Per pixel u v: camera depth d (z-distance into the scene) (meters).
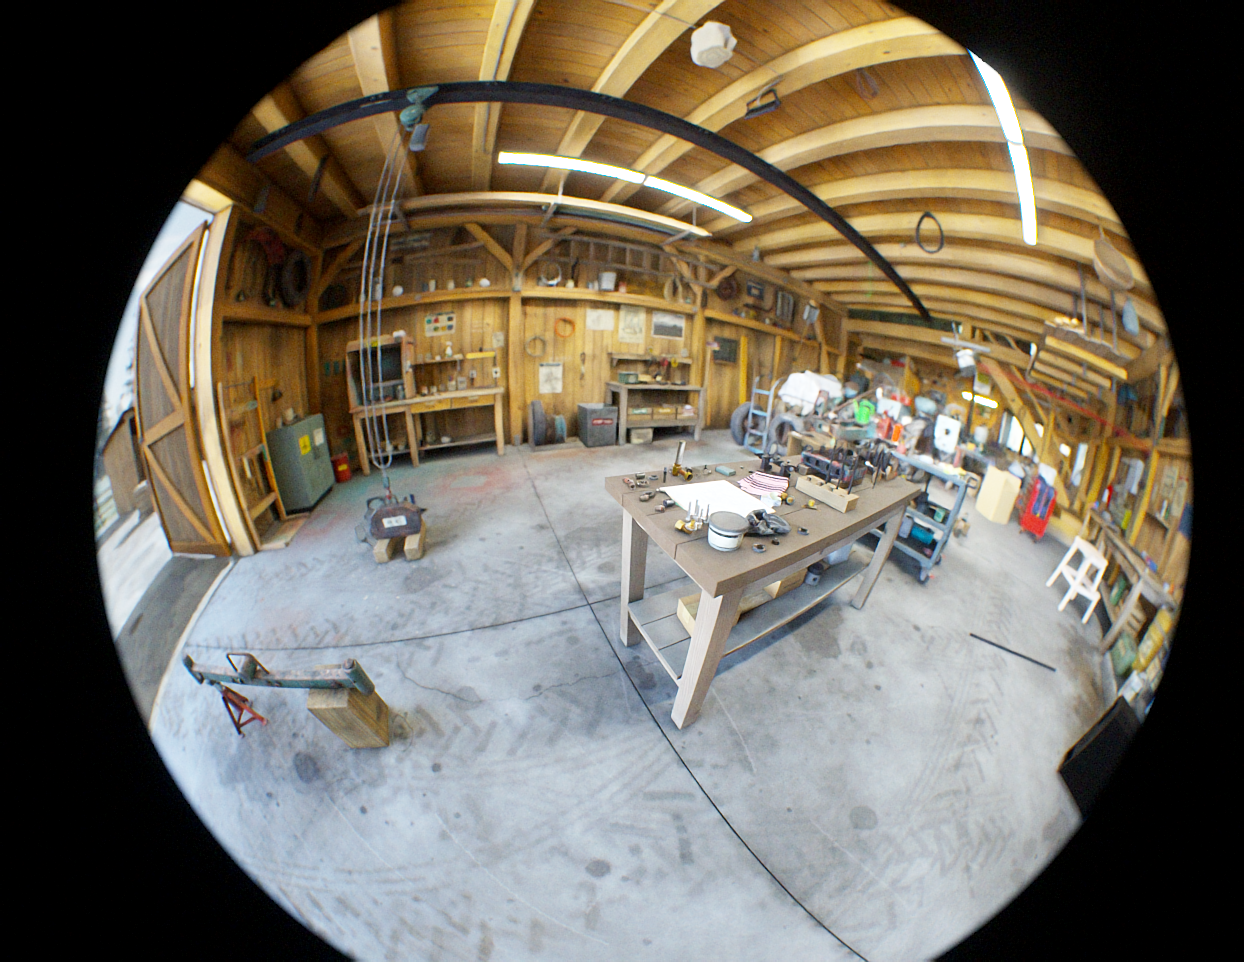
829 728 0.891
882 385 4.313
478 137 1.255
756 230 3.751
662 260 4.161
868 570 1.473
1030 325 2.004
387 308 2.684
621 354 4.337
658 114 1.237
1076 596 0.954
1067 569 1.063
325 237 1.618
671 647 1.014
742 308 5.160
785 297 5.434
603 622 1.472
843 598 1.639
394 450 3.208
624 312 4.291
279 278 1.194
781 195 2.502
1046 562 1.641
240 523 1.102
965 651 1.053
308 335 2.135
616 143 1.858
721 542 0.680
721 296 4.809
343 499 2.354
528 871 0.405
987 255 1.443
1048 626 0.887
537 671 1.160
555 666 1.198
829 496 0.950
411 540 1.753
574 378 4.389
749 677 1.181
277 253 0.951
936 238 1.936
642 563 1.168
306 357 2.260
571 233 3.388
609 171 2.116
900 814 0.442
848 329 6.457
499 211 2.394
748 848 0.509
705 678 0.828
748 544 0.718
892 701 0.932
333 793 0.355
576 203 2.473
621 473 3.410
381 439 3.351
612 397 4.782
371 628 1.140
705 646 0.753
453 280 2.952
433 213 2.036
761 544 0.708
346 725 0.538
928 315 4.349
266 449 1.475
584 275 3.792
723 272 4.563
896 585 1.712
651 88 1.019
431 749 0.716
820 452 1.242
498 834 0.502
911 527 1.937
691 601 1.115
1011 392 3.172
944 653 1.093
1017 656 0.837
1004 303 2.086
